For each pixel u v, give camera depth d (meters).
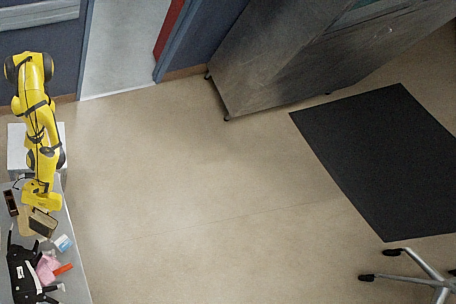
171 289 2.227
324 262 2.312
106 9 3.247
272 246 2.351
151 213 2.445
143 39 3.109
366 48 2.247
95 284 2.235
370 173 2.546
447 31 2.978
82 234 2.377
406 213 2.431
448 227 2.394
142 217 2.432
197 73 2.949
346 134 2.672
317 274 2.280
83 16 2.107
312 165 2.592
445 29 2.986
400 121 2.697
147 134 2.722
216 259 2.311
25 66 0.981
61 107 2.830
